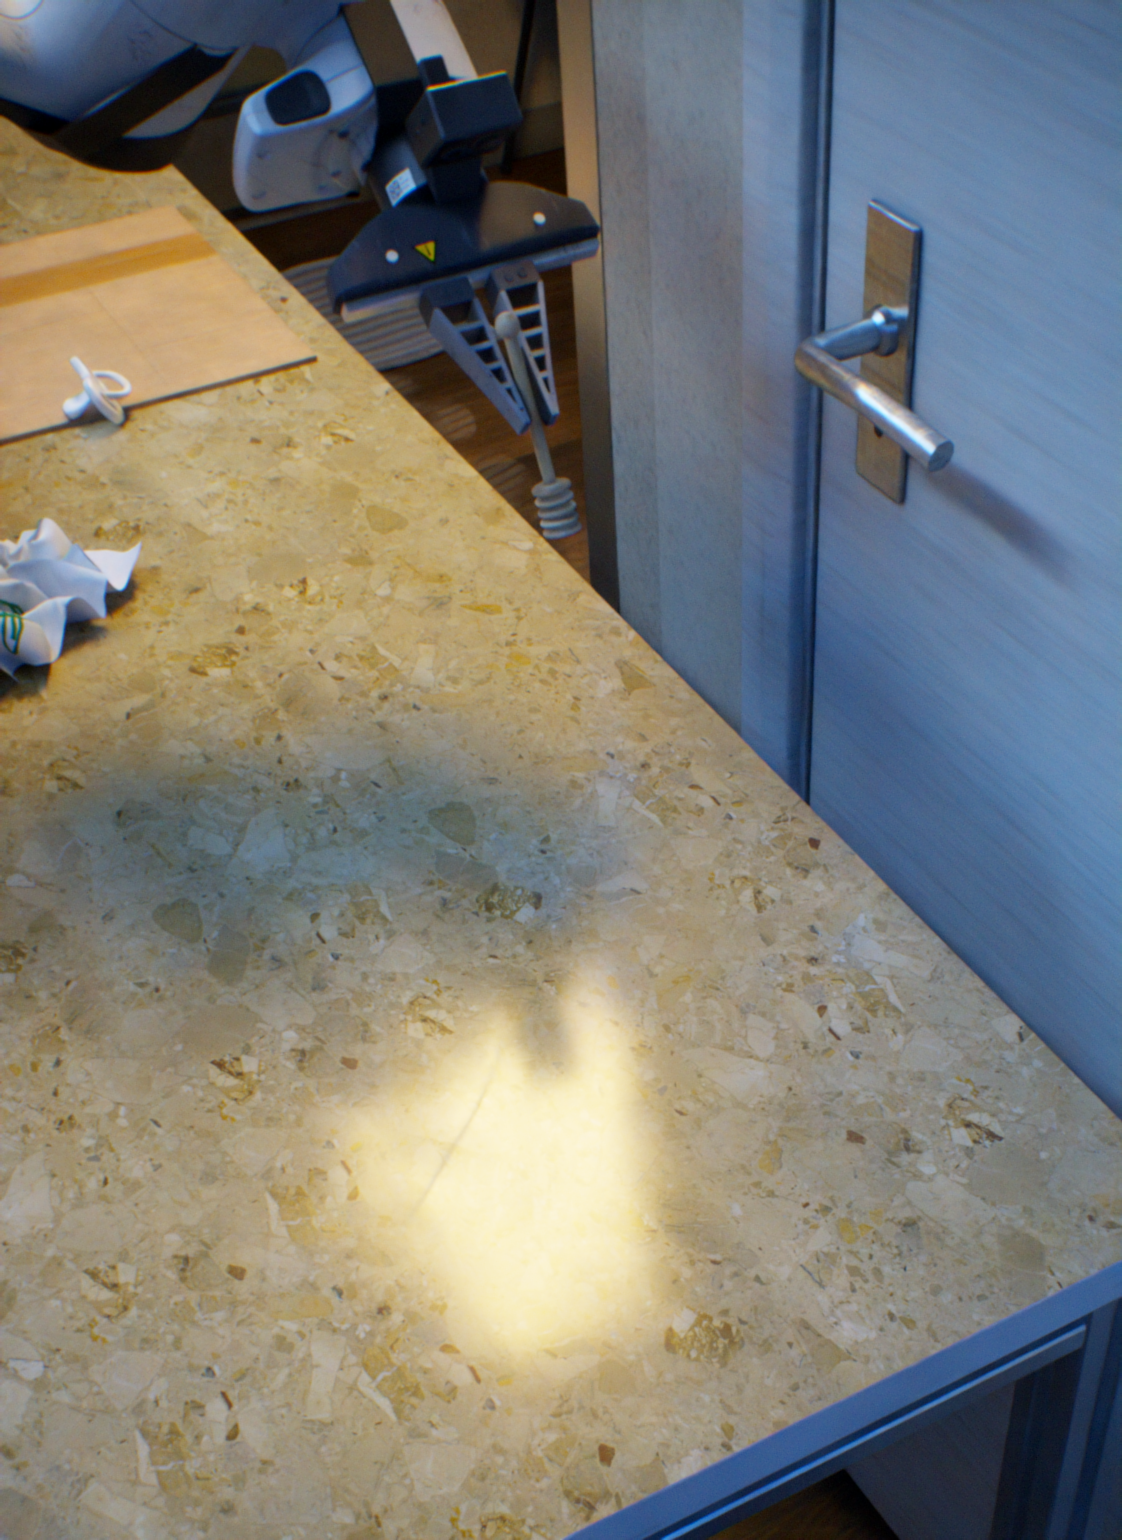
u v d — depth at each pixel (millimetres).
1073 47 874
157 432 1390
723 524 1299
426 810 1101
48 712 1167
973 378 1023
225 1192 913
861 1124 937
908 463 1101
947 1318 859
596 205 1279
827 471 1175
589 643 1208
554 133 3774
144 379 1434
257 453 1368
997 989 1235
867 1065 963
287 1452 817
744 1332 855
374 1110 947
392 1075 962
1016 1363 913
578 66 1232
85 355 1460
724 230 1164
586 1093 953
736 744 1138
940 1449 1580
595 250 1045
